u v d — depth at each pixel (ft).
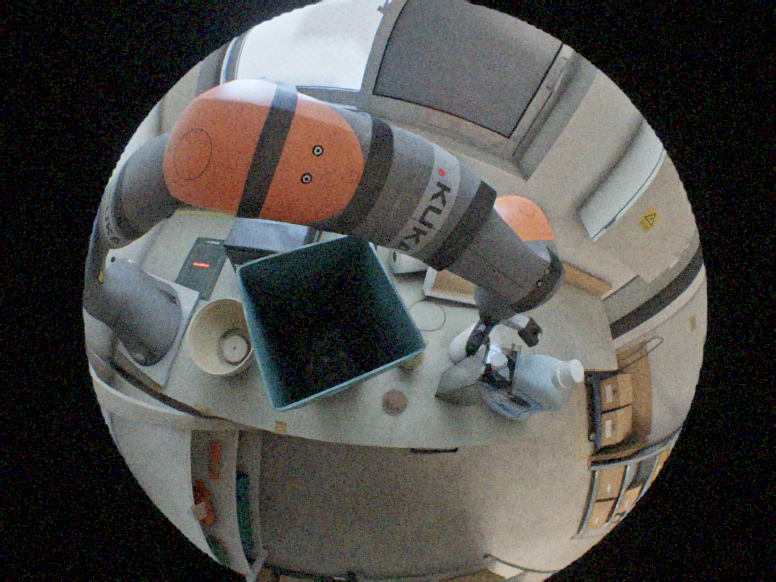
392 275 2.249
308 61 1.235
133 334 0.996
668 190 0.817
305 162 0.456
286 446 3.564
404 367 1.731
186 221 1.947
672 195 0.813
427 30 0.933
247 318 0.865
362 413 1.658
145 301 1.084
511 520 3.595
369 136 0.524
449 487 3.838
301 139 0.419
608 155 1.287
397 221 0.717
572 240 2.363
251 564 1.641
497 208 1.023
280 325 1.513
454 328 2.160
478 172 1.847
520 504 3.819
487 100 1.496
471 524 3.485
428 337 2.058
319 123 0.428
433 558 2.967
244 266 0.960
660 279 3.114
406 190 0.650
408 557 2.928
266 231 1.580
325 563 2.525
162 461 0.938
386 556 2.880
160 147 0.416
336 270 1.357
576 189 1.756
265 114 0.348
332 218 0.633
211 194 0.406
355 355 1.788
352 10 0.696
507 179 1.858
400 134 0.604
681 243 1.198
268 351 1.070
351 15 0.772
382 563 2.768
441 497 3.713
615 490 2.979
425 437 1.677
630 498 1.952
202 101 0.260
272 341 1.280
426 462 4.005
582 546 2.661
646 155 0.842
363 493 3.493
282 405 0.893
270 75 1.285
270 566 1.863
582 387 5.653
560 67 0.873
